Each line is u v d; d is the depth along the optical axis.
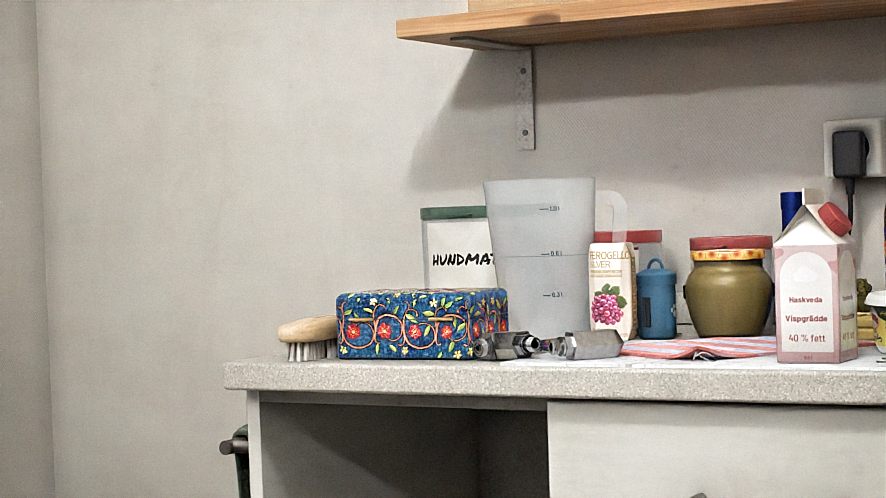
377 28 2.205
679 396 1.451
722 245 1.843
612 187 2.051
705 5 1.758
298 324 1.666
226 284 2.339
